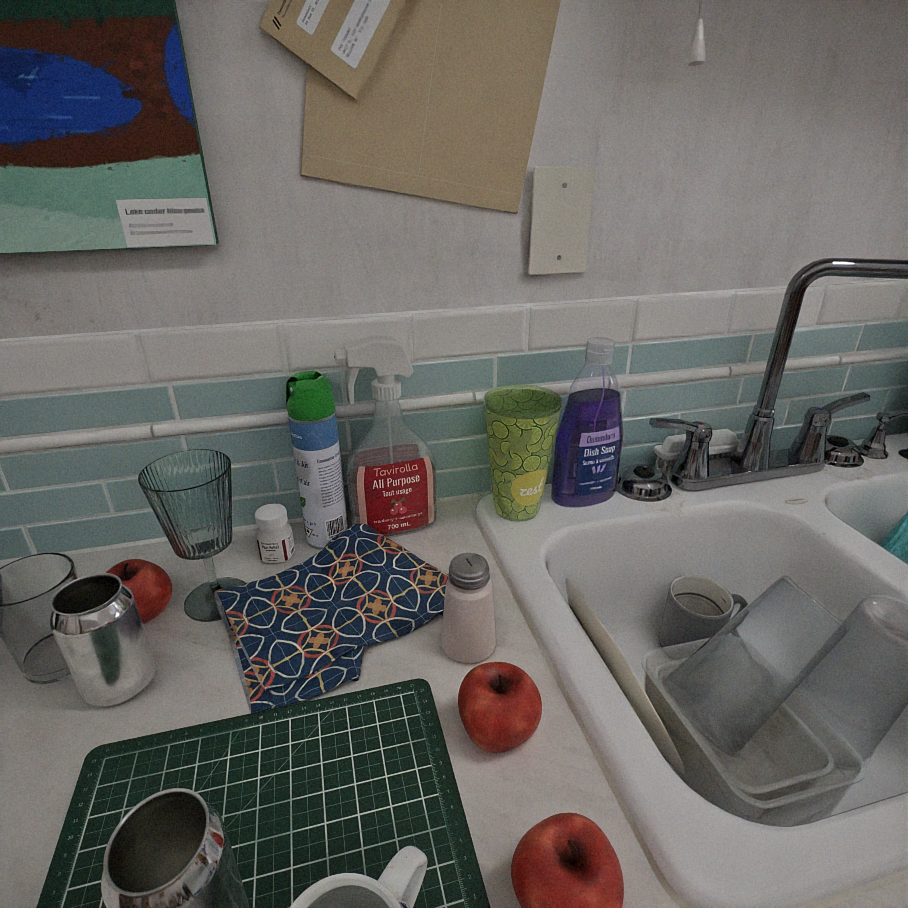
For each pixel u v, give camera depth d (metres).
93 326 0.647
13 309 0.621
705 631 0.756
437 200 0.679
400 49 0.600
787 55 0.707
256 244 0.652
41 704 0.546
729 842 0.419
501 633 0.624
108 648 0.511
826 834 0.423
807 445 0.876
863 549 0.721
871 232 0.851
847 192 0.811
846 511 0.882
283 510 0.717
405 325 0.726
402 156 0.645
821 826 0.428
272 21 0.557
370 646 0.608
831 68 0.728
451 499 0.859
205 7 0.550
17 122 0.537
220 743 0.507
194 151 0.581
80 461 0.700
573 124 0.680
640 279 0.790
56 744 0.510
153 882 0.380
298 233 0.658
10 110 0.532
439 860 0.423
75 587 0.534
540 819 0.452
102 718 0.533
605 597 0.823
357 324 0.710
